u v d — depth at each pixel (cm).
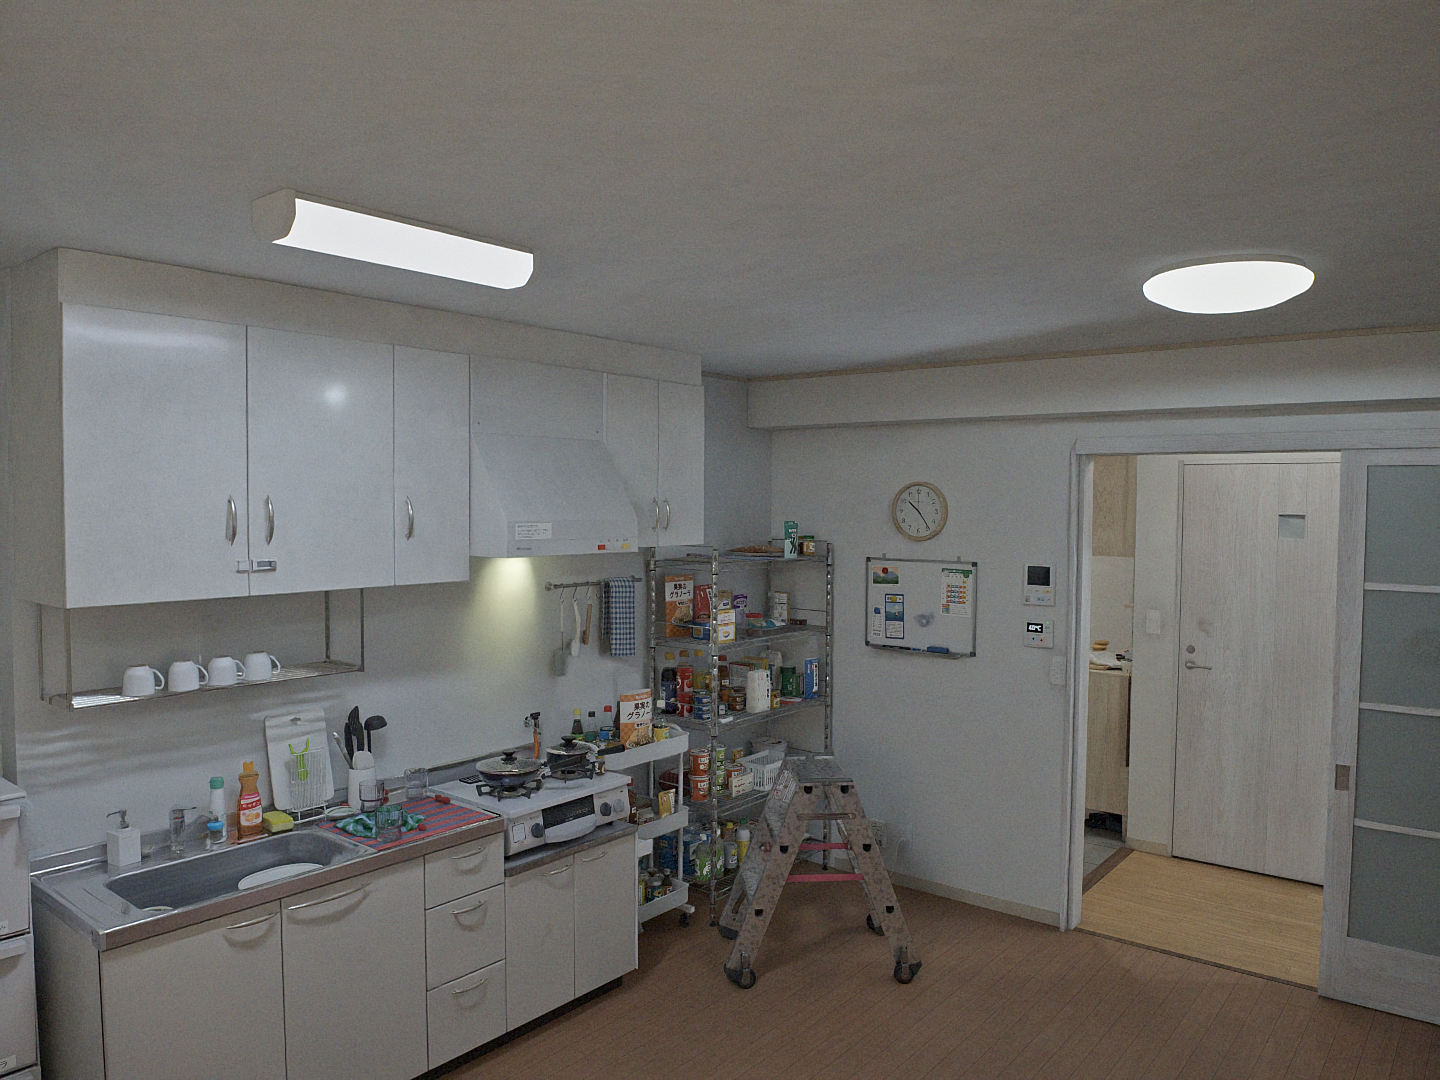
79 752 276.0
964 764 459.4
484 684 384.3
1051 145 168.7
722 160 178.4
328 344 290.8
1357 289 277.0
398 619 354.4
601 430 376.1
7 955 239.7
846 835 391.2
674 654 468.0
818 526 504.6
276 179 188.7
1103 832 558.1
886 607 480.7
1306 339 350.3
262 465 276.8
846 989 377.3
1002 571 445.6
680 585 458.3
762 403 498.9
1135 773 529.2
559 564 411.8
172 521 258.7
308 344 286.0
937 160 177.2
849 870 498.2
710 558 455.0
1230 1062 324.9
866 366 455.0
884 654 483.5
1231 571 496.9
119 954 235.6
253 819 303.8
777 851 379.9
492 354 338.9
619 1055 330.6
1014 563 442.0
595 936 358.8
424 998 303.3
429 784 364.2
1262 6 118.8
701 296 299.9
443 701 370.1
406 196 200.1
